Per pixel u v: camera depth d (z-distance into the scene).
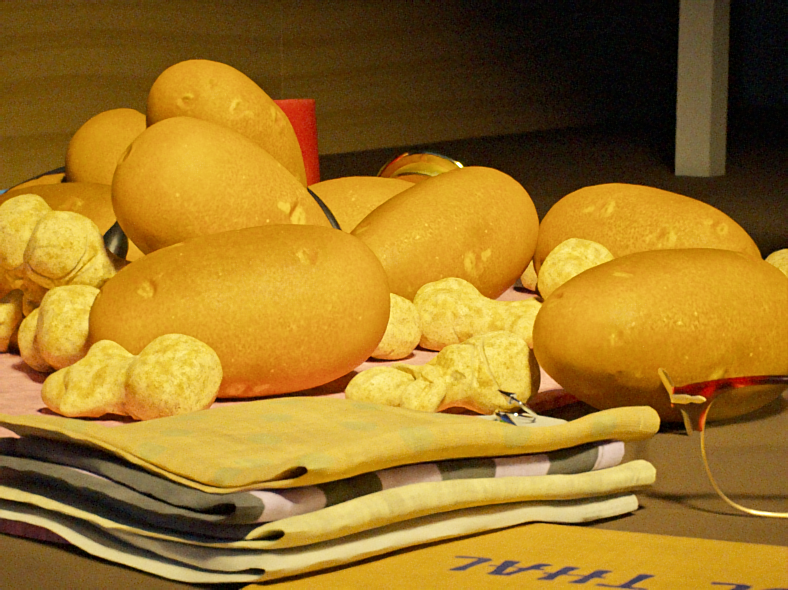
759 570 0.596
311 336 0.844
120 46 2.066
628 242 0.999
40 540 0.658
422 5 2.543
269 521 0.601
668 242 0.991
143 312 0.839
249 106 1.004
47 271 0.921
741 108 3.366
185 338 0.808
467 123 2.650
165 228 0.888
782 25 3.346
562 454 0.668
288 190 0.909
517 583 0.585
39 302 0.960
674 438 0.805
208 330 0.835
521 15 2.754
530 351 0.822
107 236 1.031
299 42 2.327
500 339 0.823
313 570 0.594
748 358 0.807
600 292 0.789
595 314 0.784
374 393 0.805
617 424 0.678
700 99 2.027
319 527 0.588
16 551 0.645
